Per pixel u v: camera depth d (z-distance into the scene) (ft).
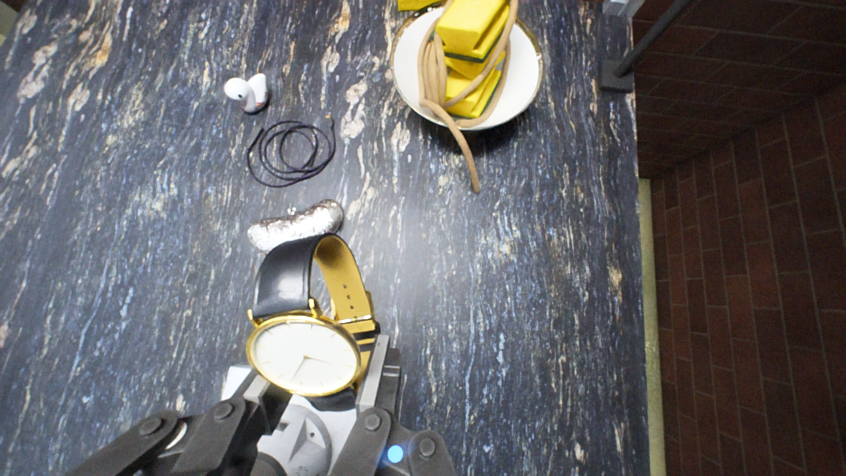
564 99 1.685
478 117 1.480
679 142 3.582
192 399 1.296
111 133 1.561
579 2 1.842
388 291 1.422
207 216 1.477
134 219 1.463
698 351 3.481
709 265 3.472
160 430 0.276
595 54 1.759
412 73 1.535
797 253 2.666
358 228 1.486
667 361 3.886
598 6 1.839
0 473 1.216
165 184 1.507
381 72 1.690
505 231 1.504
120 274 1.404
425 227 1.497
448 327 1.393
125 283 1.395
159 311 1.372
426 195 1.534
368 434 0.284
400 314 1.400
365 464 0.259
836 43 2.183
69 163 1.518
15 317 1.349
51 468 1.225
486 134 1.622
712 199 3.532
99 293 1.382
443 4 1.479
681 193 3.981
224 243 1.450
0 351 1.316
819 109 2.632
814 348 2.478
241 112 1.609
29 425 1.257
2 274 1.389
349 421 1.249
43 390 1.287
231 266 1.427
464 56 1.279
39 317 1.352
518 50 1.510
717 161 3.527
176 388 1.304
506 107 1.505
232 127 1.588
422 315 1.402
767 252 2.900
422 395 1.326
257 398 0.320
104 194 1.487
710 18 2.113
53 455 1.235
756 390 2.855
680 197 3.989
